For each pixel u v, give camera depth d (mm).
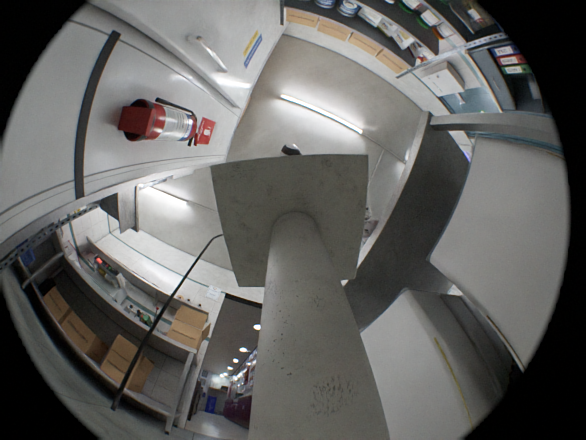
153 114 343
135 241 2229
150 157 601
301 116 1897
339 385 59
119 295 1179
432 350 171
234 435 605
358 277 543
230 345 3451
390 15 360
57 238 582
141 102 341
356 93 1731
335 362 75
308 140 2014
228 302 2688
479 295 130
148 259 2092
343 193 335
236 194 338
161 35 205
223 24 392
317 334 99
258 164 316
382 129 1899
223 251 2641
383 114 1813
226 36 485
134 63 232
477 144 185
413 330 253
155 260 2161
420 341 215
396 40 613
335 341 92
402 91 1601
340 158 308
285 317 121
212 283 2355
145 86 351
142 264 1941
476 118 153
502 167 115
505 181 109
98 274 1110
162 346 957
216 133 1248
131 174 511
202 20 282
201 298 2009
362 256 522
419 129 370
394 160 2055
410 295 328
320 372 69
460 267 205
